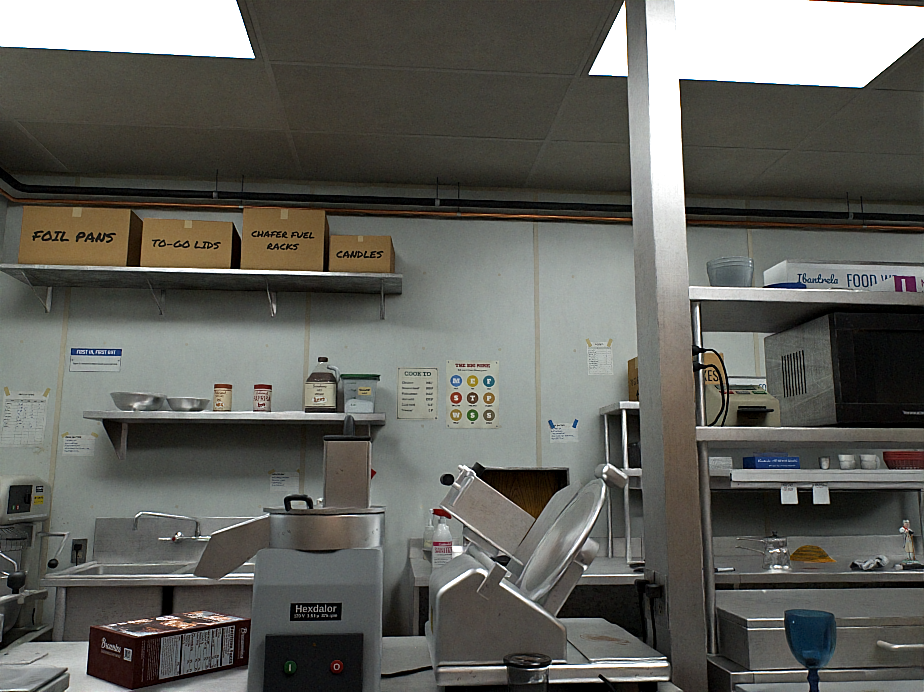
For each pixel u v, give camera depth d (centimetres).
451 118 347.8
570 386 414.3
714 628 177.7
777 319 211.2
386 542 392.6
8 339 392.7
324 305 409.8
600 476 172.5
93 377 393.3
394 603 388.1
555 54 294.9
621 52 291.8
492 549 188.6
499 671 150.3
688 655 168.5
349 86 319.4
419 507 396.9
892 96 326.8
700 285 430.3
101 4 262.8
